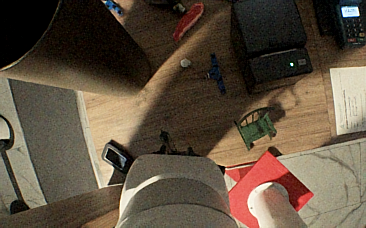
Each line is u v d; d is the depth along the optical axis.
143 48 0.408
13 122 1.192
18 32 0.220
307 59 0.296
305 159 1.197
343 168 1.203
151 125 0.442
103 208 0.184
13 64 0.136
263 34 0.280
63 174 1.255
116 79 0.294
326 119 0.430
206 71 0.417
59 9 0.128
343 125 0.431
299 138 0.440
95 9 0.173
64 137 1.201
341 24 0.353
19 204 1.302
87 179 1.255
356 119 0.427
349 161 1.193
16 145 1.227
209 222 0.060
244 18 0.275
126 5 0.388
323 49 0.400
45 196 1.298
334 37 0.393
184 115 0.436
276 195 0.378
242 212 0.456
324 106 0.425
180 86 0.424
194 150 0.450
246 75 0.364
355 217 1.270
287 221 0.264
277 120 0.434
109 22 0.207
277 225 0.266
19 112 1.172
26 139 1.212
